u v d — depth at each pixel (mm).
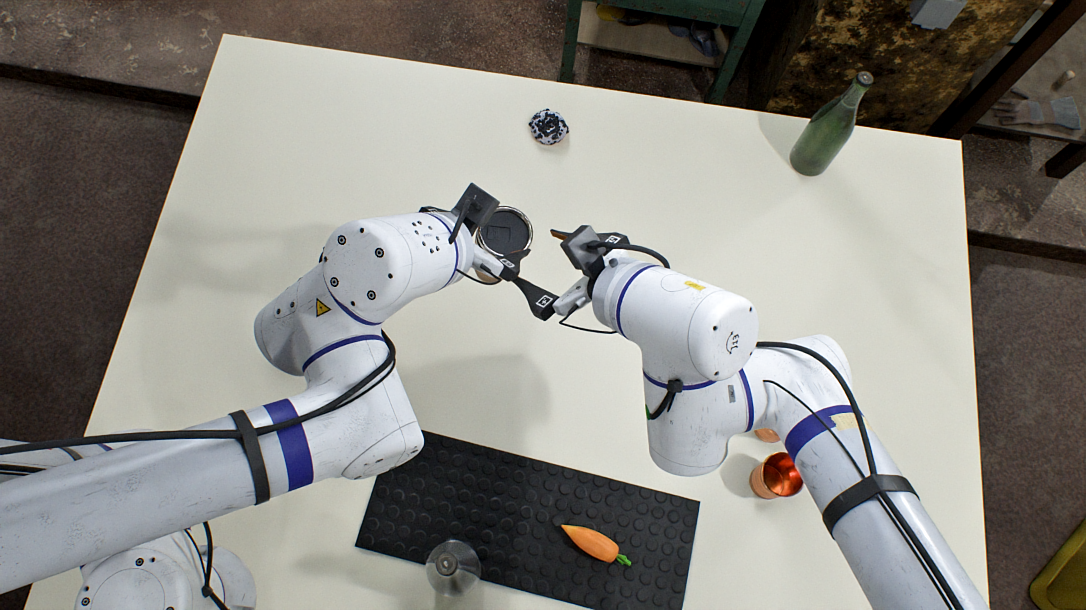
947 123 2525
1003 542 2300
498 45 2731
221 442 805
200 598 1194
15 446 710
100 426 1495
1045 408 2450
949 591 735
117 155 2605
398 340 1582
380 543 1441
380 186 1702
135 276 2460
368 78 1797
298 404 858
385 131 1750
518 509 1474
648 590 1435
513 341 1593
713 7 2251
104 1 2717
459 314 1608
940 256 1706
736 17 2272
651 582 1440
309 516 1456
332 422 854
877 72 2198
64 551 730
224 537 1436
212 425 822
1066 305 2577
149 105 2677
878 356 1619
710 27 2534
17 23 2669
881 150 1794
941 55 2097
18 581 721
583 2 2593
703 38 2518
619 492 1494
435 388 1552
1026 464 2384
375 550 1437
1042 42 2107
